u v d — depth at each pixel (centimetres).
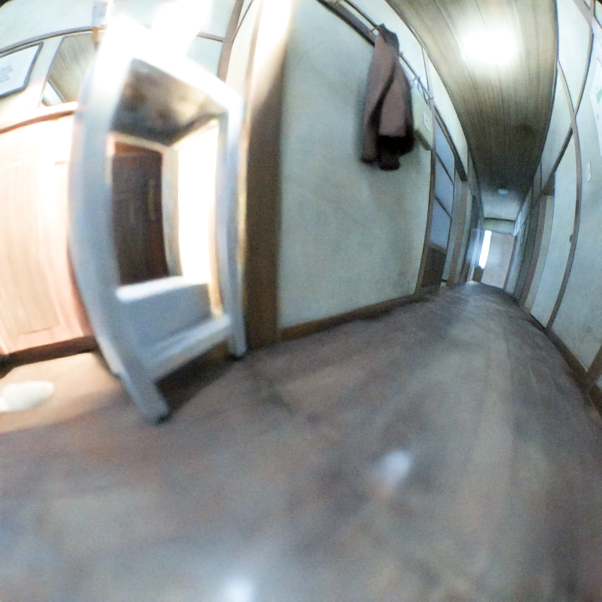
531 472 12.4
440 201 114.3
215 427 28.7
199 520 13.6
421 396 37.1
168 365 28.0
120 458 17.6
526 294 154.8
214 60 39.6
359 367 49.2
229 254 38.2
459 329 76.7
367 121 41.6
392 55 24.9
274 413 33.5
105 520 8.2
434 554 8.7
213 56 37.8
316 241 56.5
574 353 34.4
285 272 53.8
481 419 27.4
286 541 12.9
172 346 30.5
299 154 41.6
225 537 12.4
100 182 11.8
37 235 19.5
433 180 93.1
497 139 105.4
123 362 19.8
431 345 61.3
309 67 28.8
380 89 33.3
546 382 31.6
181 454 22.2
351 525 14.7
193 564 8.2
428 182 91.5
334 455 25.3
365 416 33.0
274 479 21.0
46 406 18.0
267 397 37.6
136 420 25.6
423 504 15.6
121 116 17.1
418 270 117.9
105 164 11.3
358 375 45.9
